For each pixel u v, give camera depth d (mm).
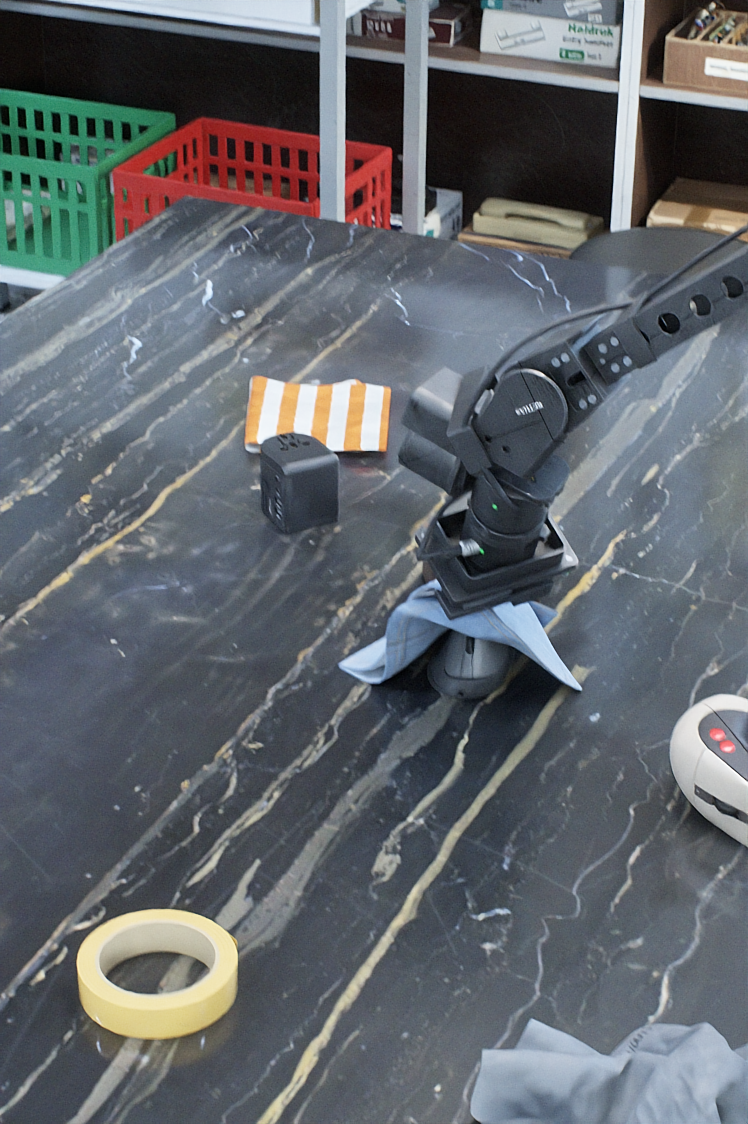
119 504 2167
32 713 1858
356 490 2197
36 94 4206
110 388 2386
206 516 2148
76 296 2593
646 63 3860
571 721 1857
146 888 1662
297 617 1992
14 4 4234
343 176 3688
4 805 1748
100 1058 1506
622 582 2051
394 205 4184
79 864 1686
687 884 1674
